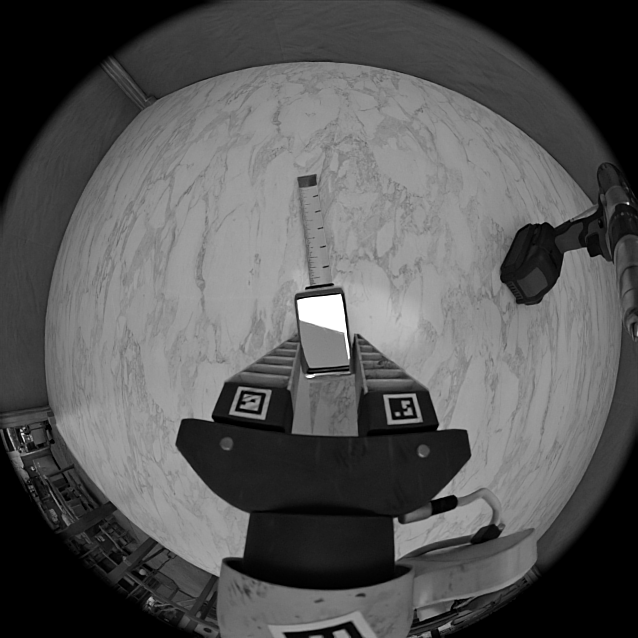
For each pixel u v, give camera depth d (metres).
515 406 0.195
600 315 0.173
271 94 0.257
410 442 0.077
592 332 0.177
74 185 0.257
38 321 0.258
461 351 0.208
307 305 0.152
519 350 0.200
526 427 0.189
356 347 0.151
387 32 0.117
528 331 0.200
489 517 0.177
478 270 0.211
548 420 0.183
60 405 0.266
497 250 0.210
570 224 0.099
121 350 0.242
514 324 0.203
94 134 0.205
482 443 0.196
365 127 0.235
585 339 0.180
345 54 0.226
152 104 0.321
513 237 0.209
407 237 0.220
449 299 0.213
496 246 0.211
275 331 0.225
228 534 0.211
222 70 0.275
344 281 0.222
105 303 0.252
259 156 0.242
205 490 0.219
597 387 0.162
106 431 0.240
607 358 0.159
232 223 0.237
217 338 0.229
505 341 0.203
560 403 0.182
